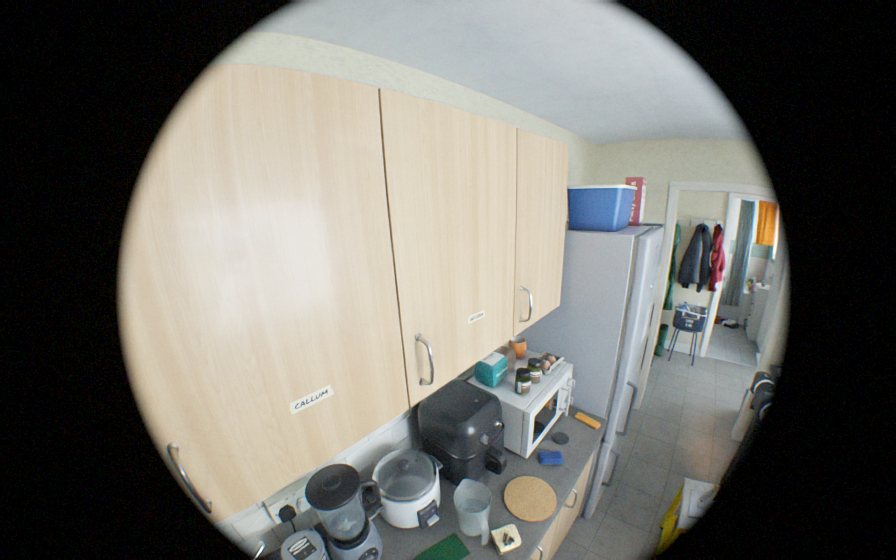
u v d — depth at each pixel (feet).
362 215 1.754
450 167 2.236
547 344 5.006
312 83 1.376
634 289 3.860
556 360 4.625
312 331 1.643
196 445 1.238
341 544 2.350
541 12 1.929
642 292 3.828
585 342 4.534
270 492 1.565
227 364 1.325
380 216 1.850
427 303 2.309
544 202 3.528
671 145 6.426
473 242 2.615
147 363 1.050
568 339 4.718
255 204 1.309
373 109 1.667
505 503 3.189
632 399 4.322
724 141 5.605
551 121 5.325
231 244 1.263
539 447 4.012
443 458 3.435
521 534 2.838
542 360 4.628
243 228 1.289
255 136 1.243
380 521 3.035
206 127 1.080
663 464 6.533
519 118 4.611
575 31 2.182
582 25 2.069
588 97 3.915
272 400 1.522
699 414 8.006
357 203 1.715
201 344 1.226
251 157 1.252
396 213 1.938
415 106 1.886
